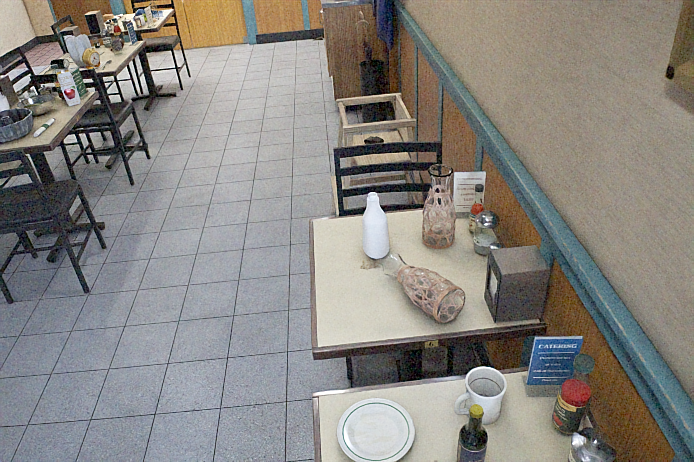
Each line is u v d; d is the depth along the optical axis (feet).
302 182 11.698
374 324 4.571
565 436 3.556
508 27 5.041
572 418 3.417
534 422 3.667
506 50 5.170
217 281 9.063
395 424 3.709
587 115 3.683
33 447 6.529
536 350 3.683
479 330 4.429
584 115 3.728
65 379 7.444
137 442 6.527
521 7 4.658
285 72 18.107
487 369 3.708
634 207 3.208
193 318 8.341
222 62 19.635
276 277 9.049
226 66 19.180
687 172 2.671
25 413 6.977
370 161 8.662
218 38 21.332
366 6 13.336
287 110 15.230
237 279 9.073
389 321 4.588
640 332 3.212
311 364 7.416
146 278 9.257
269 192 11.436
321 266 5.279
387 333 4.473
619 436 3.570
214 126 14.644
